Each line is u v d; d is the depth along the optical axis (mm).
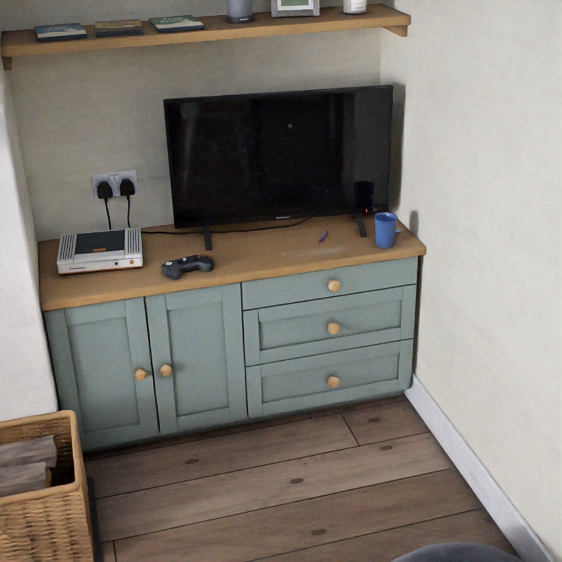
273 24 2492
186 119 2592
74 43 2341
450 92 2390
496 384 2373
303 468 2711
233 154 2666
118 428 2709
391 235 2683
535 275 2083
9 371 2446
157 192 2857
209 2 2626
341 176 2756
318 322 2747
